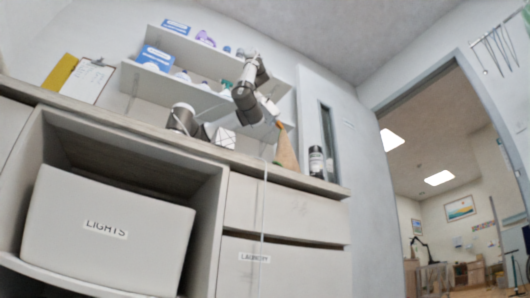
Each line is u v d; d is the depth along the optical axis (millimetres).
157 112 1205
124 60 957
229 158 648
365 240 1348
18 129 393
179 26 1358
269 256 602
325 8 1793
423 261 4846
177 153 599
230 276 528
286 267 611
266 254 600
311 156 897
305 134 1440
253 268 566
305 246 714
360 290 1160
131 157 678
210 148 631
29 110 423
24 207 448
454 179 4511
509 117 1023
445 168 4083
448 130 3039
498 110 1097
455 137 3166
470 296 2733
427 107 2690
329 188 798
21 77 844
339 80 2424
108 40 1216
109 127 529
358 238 1320
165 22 1321
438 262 3474
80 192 470
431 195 5396
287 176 725
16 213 406
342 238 758
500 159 2484
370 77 2380
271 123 965
